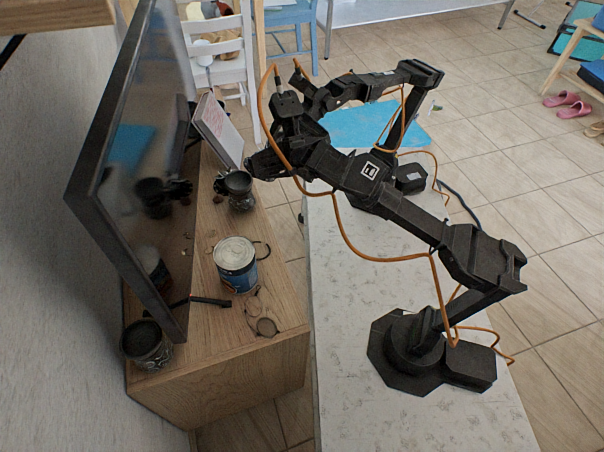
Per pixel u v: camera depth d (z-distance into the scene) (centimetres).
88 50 110.8
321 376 85.2
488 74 266.0
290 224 171.8
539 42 300.5
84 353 55.8
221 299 79.8
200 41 172.2
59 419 44.9
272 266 85.5
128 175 45.8
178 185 72.2
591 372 131.7
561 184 193.6
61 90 76.8
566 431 119.5
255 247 88.9
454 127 223.9
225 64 177.2
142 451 69.5
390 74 86.5
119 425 62.0
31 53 66.3
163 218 59.6
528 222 176.2
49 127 65.2
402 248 109.3
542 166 202.5
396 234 112.6
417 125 217.9
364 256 56.1
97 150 39.7
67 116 76.2
